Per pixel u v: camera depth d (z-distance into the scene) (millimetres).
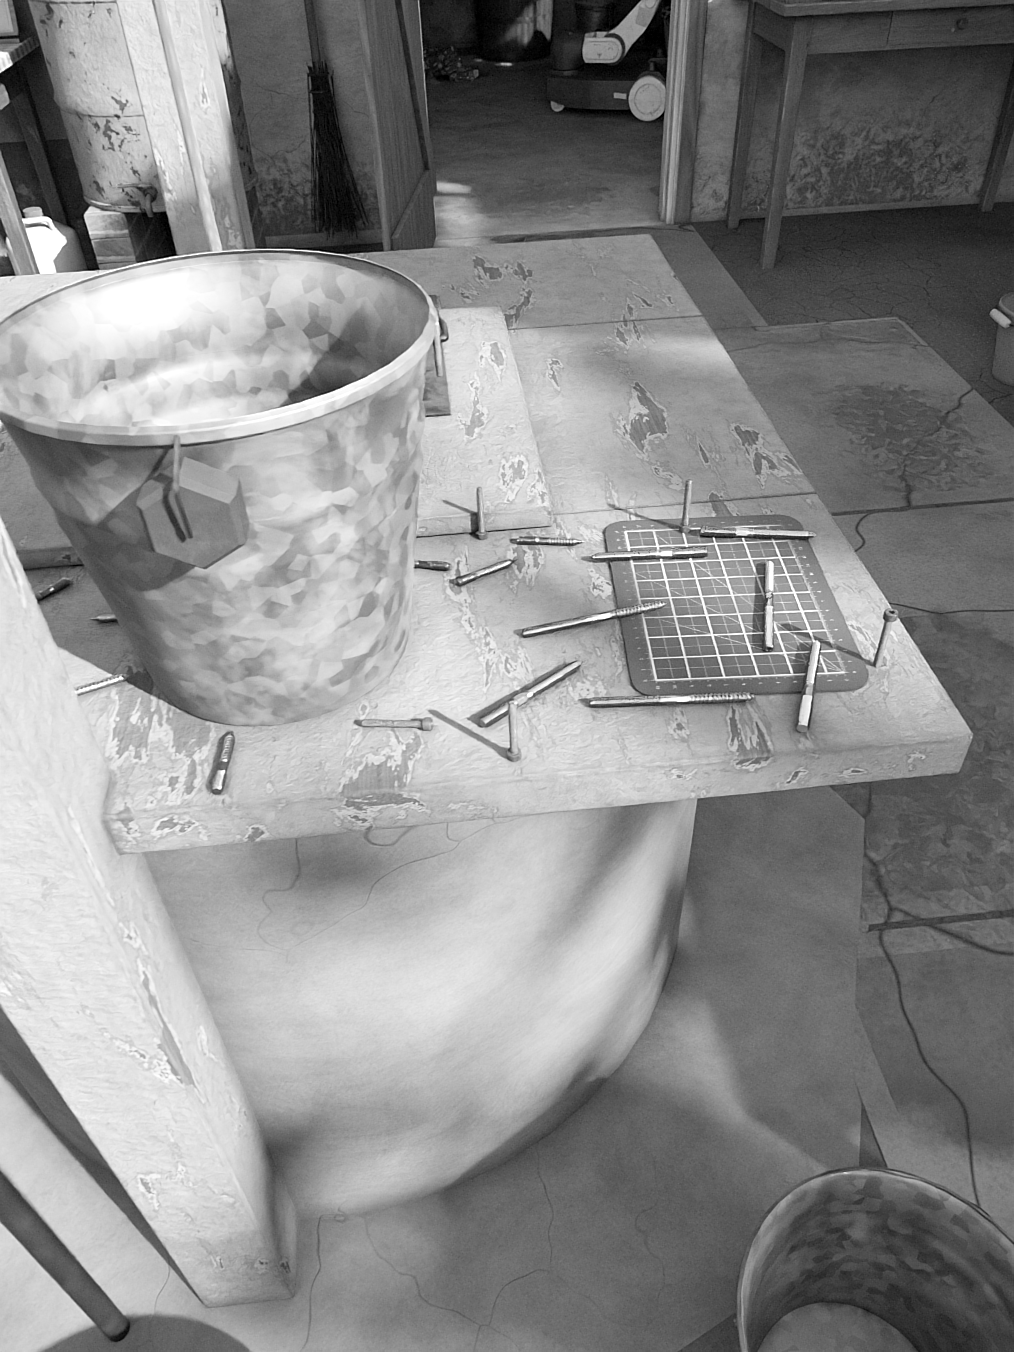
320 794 673
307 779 683
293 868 768
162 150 1345
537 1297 1117
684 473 976
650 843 1055
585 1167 1222
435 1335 1092
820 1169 1211
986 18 3088
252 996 869
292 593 633
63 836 601
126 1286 1139
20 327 664
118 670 777
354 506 617
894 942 1449
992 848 1571
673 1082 1299
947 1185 1195
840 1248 1044
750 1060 1318
